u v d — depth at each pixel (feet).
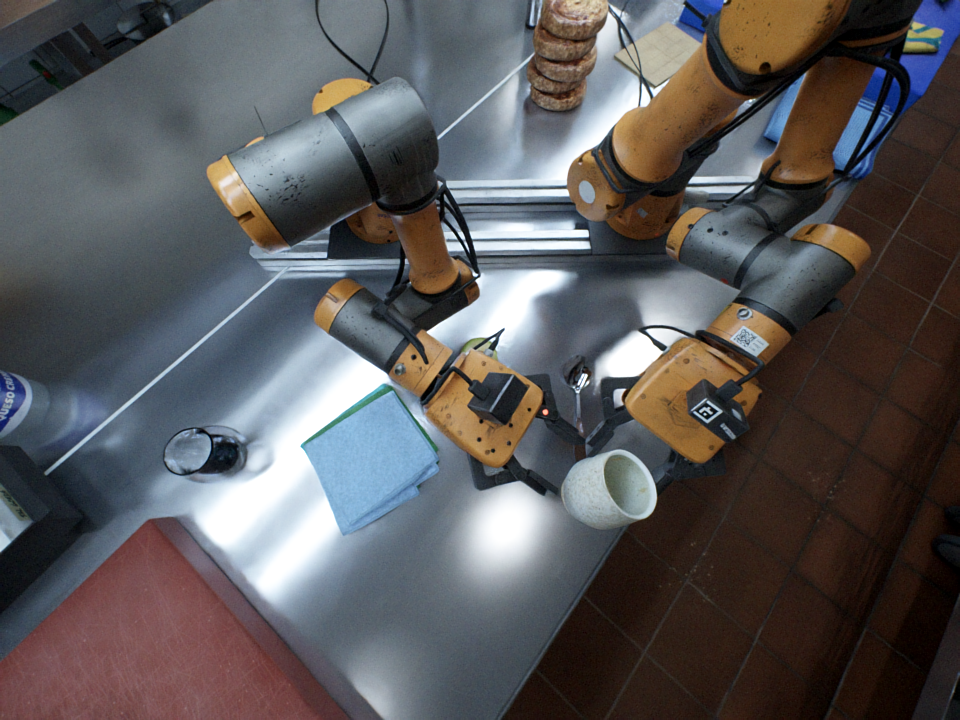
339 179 0.961
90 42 4.548
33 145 2.561
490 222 2.368
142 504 1.840
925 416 4.709
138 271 2.254
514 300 2.193
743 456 4.552
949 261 5.414
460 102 2.696
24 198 2.421
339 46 2.879
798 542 4.254
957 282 5.306
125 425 1.962
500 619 1.686
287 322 2.148
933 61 2.580
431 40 2.901
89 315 2.162
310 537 1.792
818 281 1.141
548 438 1.940
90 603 1.581
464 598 1.712
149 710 1.467
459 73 2.788
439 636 1.666
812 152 1.258
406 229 1.265
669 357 1.292
